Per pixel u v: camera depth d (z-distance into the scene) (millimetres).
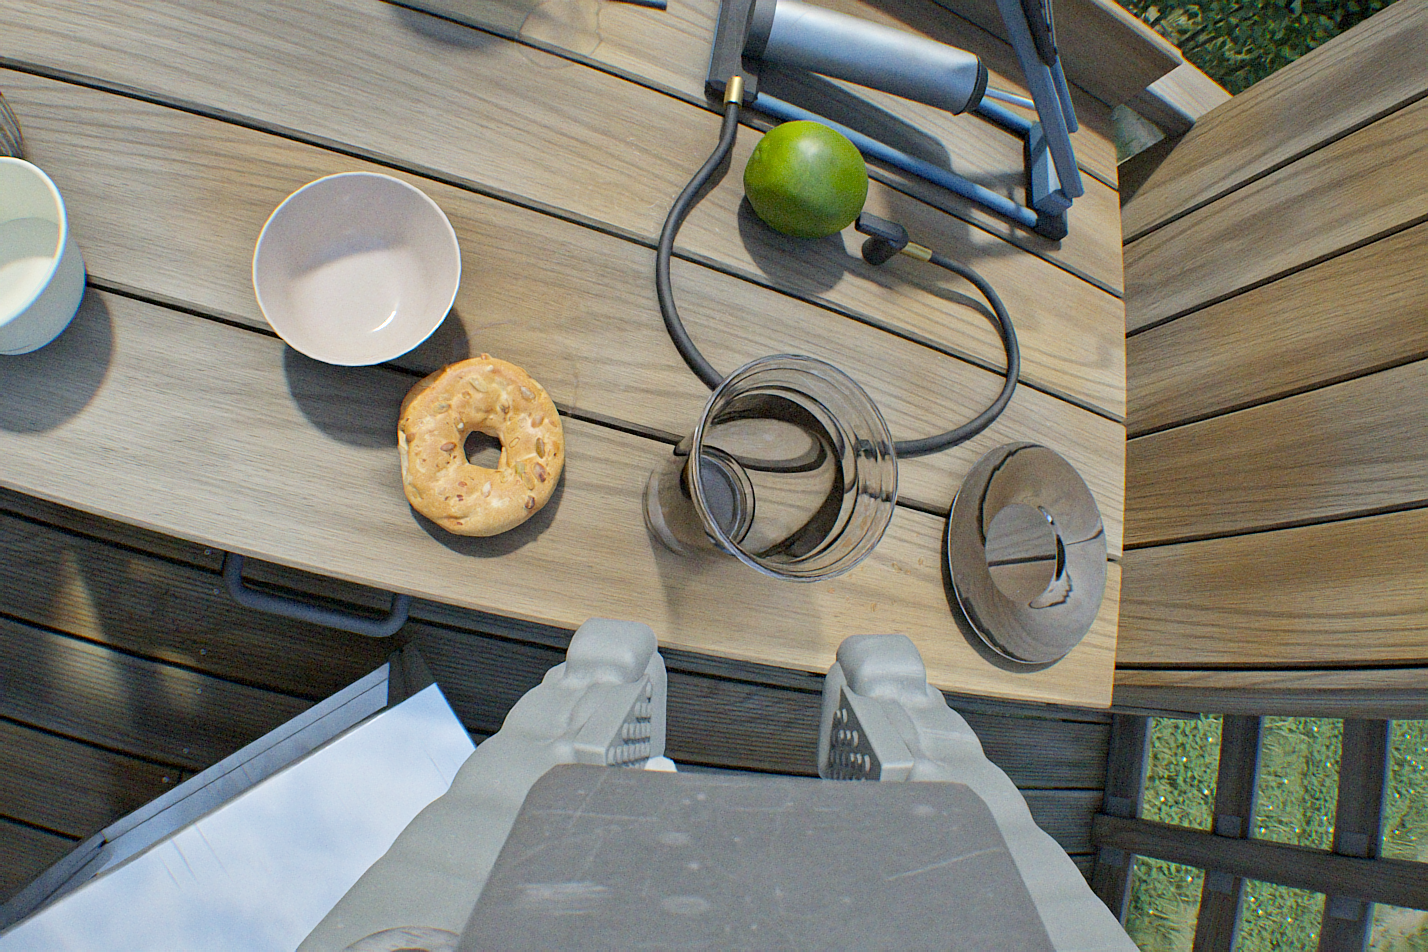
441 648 1169
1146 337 698
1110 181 658
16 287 316
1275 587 516
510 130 444
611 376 441
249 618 1065
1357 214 503
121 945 393
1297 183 560
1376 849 1017
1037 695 516
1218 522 580
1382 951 2931
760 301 487
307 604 422
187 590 1035
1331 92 534
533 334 428
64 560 966
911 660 143
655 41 495
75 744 923
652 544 432
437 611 1177
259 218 379
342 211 370
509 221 434
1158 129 3079
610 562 421
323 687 1088
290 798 461
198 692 1013
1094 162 653
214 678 1027
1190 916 2213
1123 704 1246
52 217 323
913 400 518
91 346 335
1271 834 2484
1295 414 532
